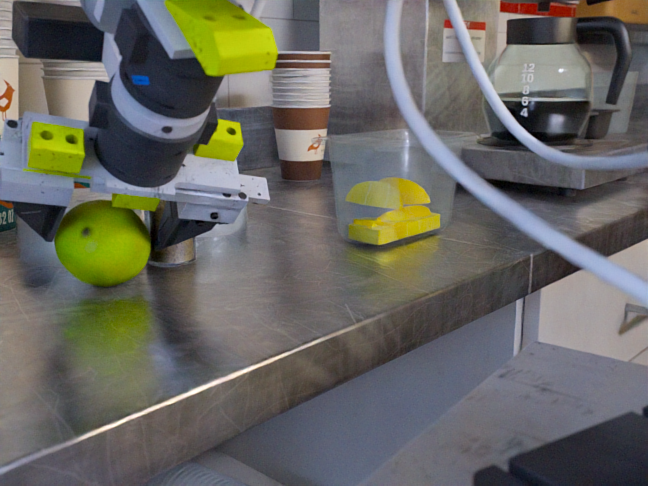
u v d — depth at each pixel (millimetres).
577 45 2131
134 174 467
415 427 859
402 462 311
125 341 461
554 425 344
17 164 470
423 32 1069
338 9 1165
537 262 689
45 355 439
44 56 468
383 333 519
